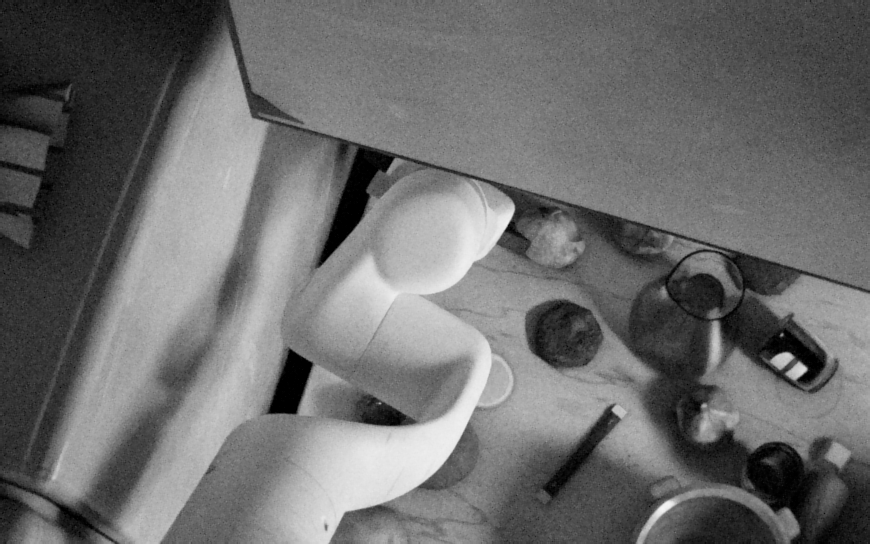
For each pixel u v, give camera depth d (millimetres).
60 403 773
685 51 602
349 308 994
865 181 664
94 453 819
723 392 1318
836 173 666
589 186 769
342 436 904
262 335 1224
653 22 588
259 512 838
